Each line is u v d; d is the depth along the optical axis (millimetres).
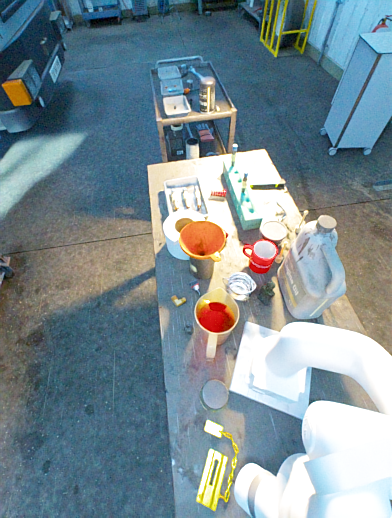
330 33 3560
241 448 601
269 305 801
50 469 1267
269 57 4133
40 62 2671
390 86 2033
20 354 1602
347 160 2519
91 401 1429
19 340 1654
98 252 2033
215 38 4809
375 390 385
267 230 888
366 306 1655
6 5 2190
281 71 3799
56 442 1329
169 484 1210
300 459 383
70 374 1517
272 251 841
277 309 792
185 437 619
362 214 2106
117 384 1472
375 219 2068
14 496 1216
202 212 1044
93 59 4531
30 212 2344
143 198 2368
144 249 2024
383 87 2042
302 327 465
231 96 3431
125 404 1411
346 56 3310
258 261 811
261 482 448
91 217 2263
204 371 701
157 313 1708
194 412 647
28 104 2239
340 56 3432
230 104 1513
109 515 1160
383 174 2372
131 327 1662
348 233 2002
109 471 1249
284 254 908
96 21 5958
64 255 2035
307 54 4112
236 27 5117
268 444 602
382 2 2719
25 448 1322
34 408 1425
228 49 4441
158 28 5372
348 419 278
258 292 829
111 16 5529
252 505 435
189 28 5253
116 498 1192
